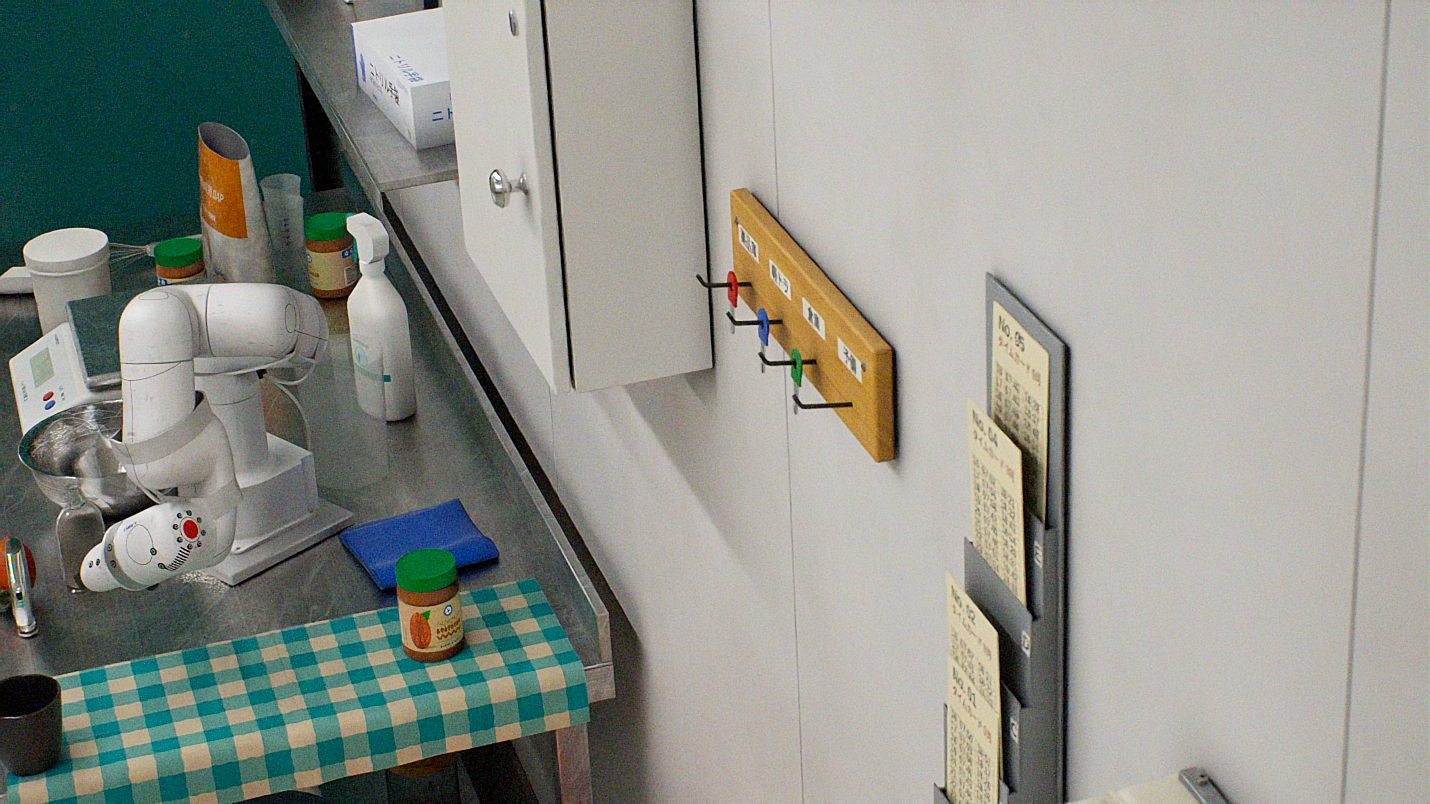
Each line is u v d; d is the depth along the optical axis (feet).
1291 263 4.626
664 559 9.505
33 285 12.644
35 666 10.193
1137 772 5.677
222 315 9.881
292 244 13.708
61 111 14.673
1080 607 5.825
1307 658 4.826
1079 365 5.599
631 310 8.208
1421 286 4.225
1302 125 4.504
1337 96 4.375
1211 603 5.177
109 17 14.555
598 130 7.945
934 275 6.346
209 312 9.886
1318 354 4.589
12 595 10.160
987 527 6.047
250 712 9.822
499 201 8.055
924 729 7.010
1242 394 4.894
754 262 7.534
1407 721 4.511
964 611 6.100
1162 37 4.957
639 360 8.283
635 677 10.307
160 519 9.679
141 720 9.813
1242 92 4.691
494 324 11.855
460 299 12.573
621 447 9.855
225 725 9.754
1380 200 4.300
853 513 7.279
